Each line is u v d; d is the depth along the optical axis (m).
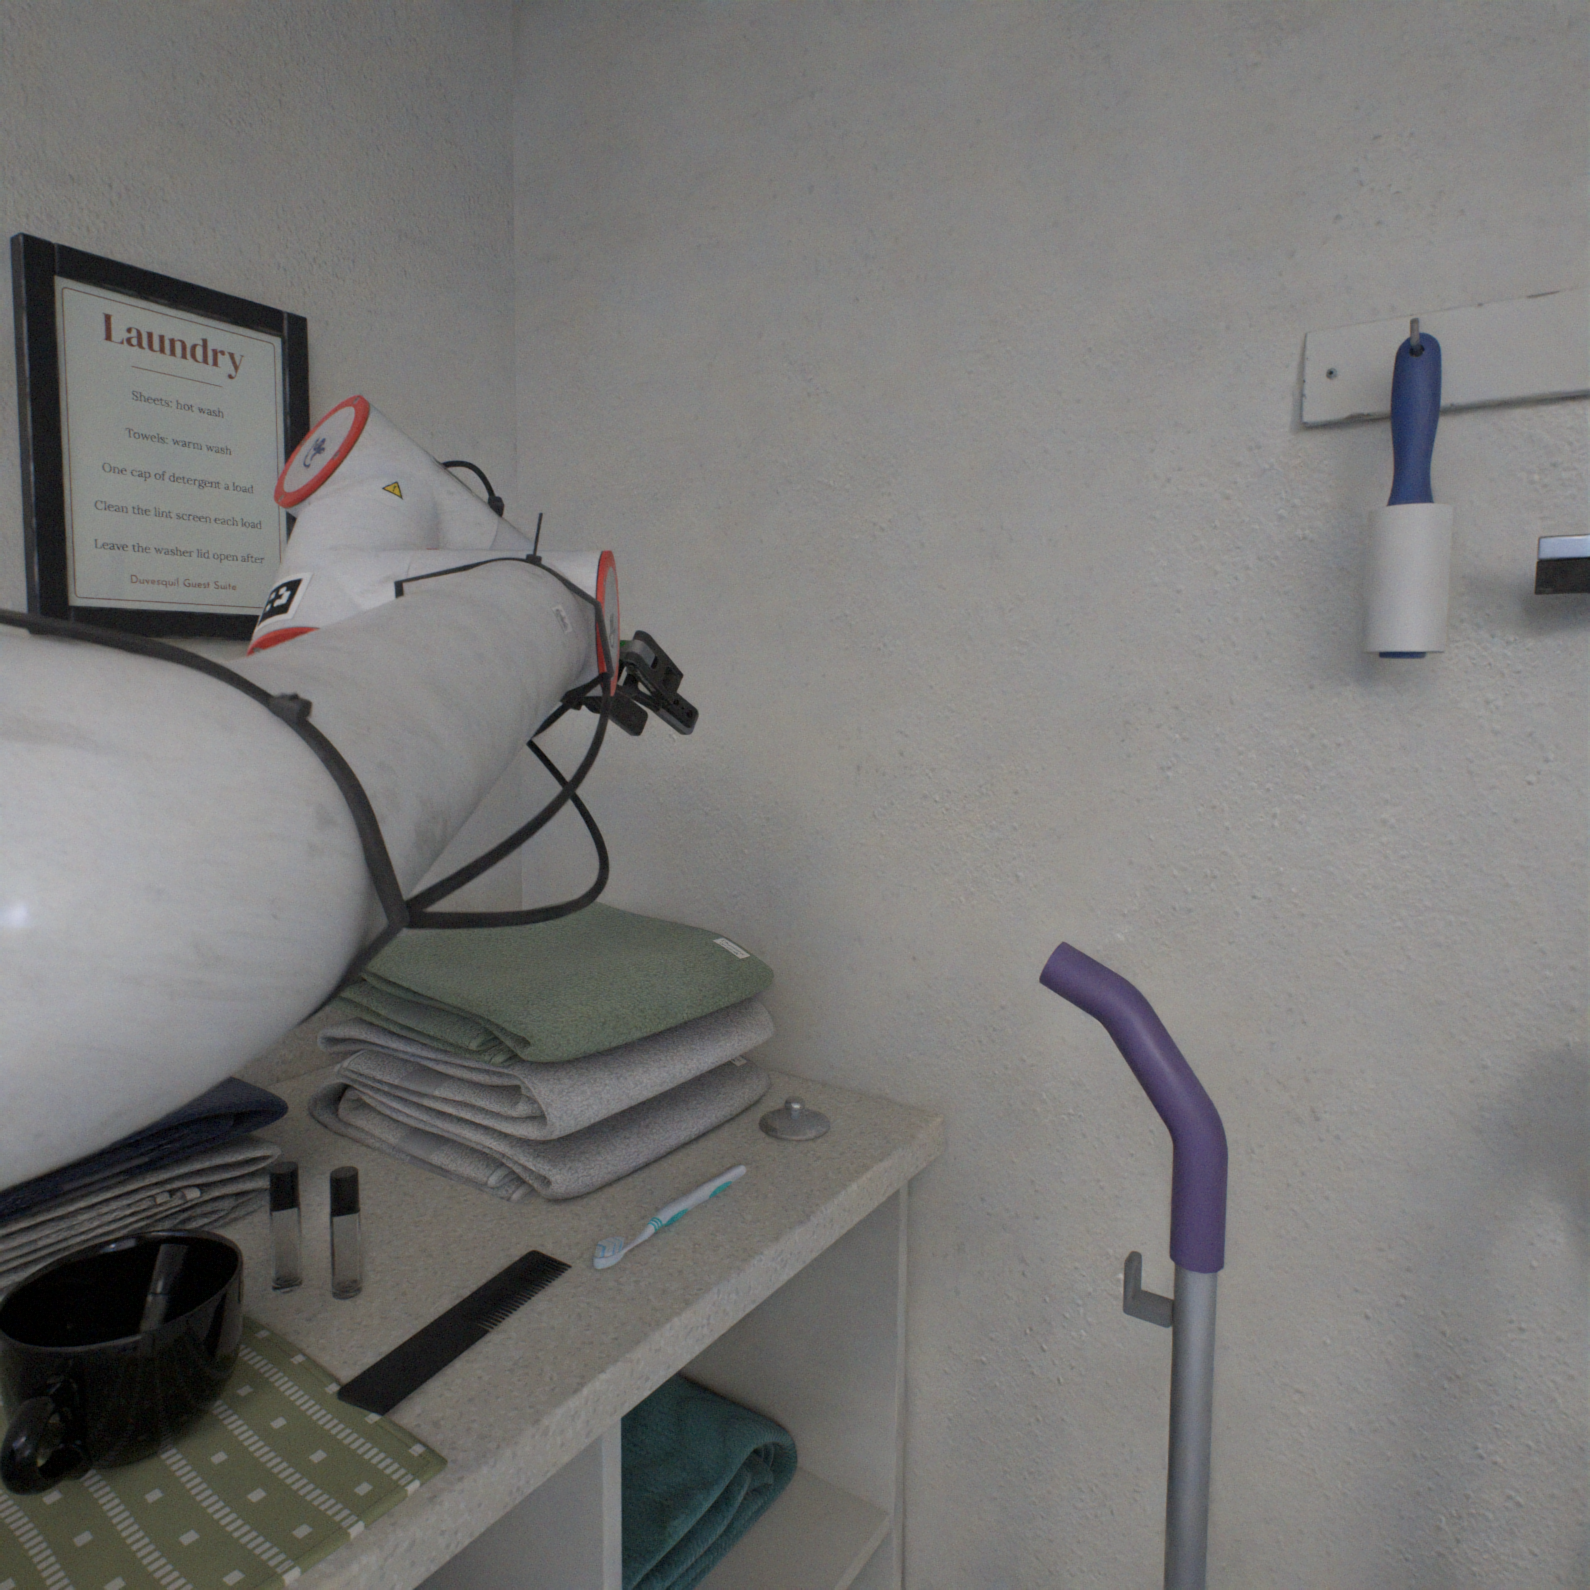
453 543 0.642
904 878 1.078
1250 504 0.874
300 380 1.094
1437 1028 0.820
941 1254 1.080
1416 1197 0.835
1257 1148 0.901
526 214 1.327
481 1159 0.895
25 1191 0.710
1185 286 0.892
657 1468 1.040
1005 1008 1.024
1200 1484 0.659
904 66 1.025
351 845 0.226
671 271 1.202
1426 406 0.741
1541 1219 0.790
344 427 0.609
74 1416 0.540
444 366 1.265
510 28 1.321
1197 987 0.921
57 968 0.176
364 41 1.160
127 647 0.220
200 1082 0.209
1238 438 0.876
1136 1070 0.661
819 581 1.115
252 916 0.201
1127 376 0.924
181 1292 0.630
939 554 1.035
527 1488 0.604
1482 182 0.773
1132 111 0.908
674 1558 0.973
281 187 1.091
